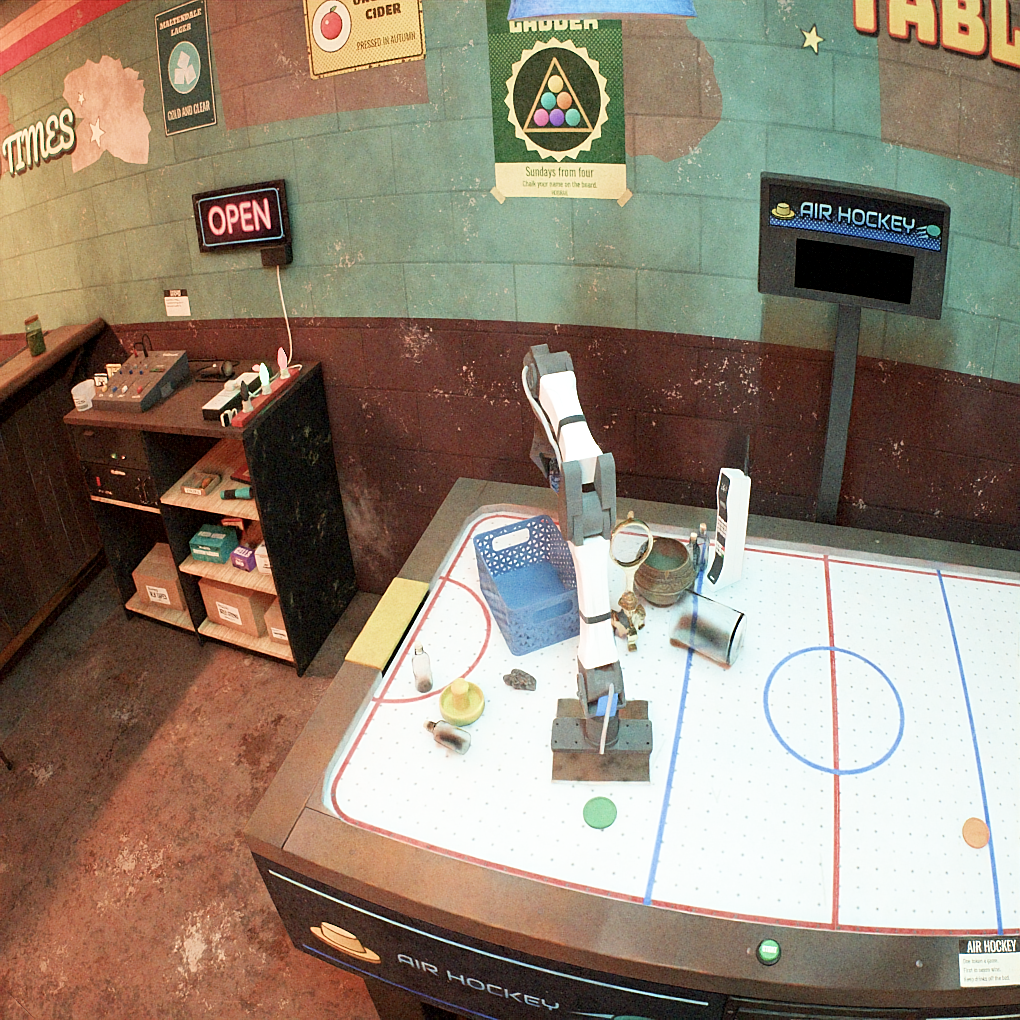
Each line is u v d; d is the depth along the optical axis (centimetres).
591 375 235.4
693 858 113.9
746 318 209.6
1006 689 129.5
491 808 126.5
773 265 154.9
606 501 122.0
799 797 120.1
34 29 239.2
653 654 153.8
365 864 115.6
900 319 191.5
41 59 245.4
